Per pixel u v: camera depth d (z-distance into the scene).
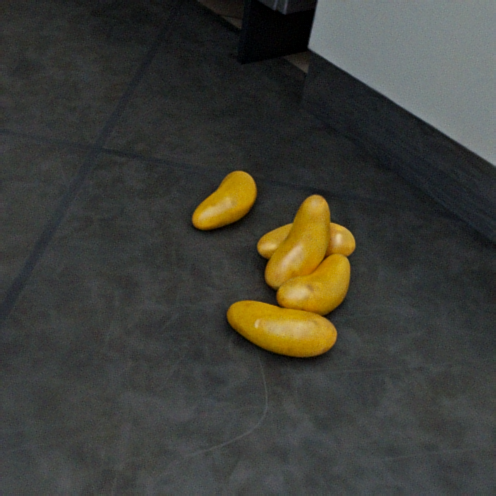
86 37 1.178
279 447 0.604
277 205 0.881
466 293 0.799
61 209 0.814
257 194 0.893
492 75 0.798
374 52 0.927
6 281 0.712
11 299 0.694
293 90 1.134
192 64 1.155
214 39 1.245
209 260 0.781
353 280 0.789
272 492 0.570
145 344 0.673
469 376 0.700
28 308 0.688
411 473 0.603
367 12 0.915
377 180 0.959
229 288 0.750
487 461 0.623
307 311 0.701
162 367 0.654
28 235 0.771
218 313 0.719
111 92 1.044
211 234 0.817
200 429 0.607
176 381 0.644
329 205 0.897
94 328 0.680
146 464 0.574
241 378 0.657
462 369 0.706
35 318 0.679
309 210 0.729
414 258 0.836
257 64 1.190
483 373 0.706
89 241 0.777
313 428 0.625
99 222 0.805
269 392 0.649
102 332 0.677
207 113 1.036
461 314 0.770
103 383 0.630
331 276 0.728
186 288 0.741
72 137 0.935
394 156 0.972
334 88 1.024
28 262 0.738
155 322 0.697
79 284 0.723
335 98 1.029
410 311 0.762
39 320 0.678
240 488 0.569
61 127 0.950
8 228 0.775
